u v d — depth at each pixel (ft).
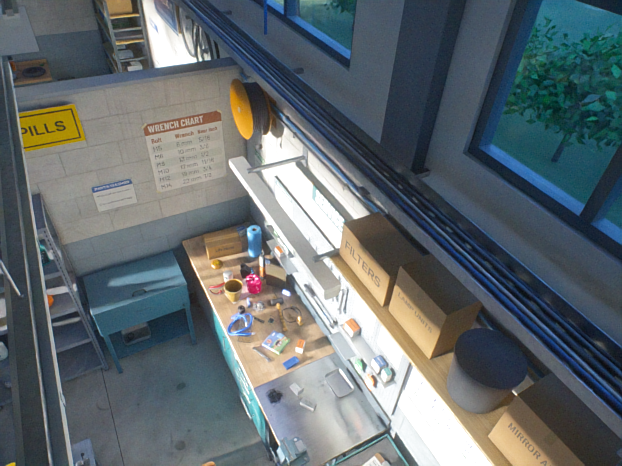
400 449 9.619
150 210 12.619
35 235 4.823
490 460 5.158
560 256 5.091
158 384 13.449
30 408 3.264
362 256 6.821
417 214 5.820
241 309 11.773
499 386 5.035
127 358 14.036
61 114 9.838
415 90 6.028
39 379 3.446
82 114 10.206
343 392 10.329
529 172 5.421
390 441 9.404
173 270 12.963
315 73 8.755
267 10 9.987
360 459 9.100
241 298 12.209
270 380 10.468
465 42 5.400
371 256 6.577
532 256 5.434
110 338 13.711
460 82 5.643
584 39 21.913
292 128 9.776
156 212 12.754
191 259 13.191
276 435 9.536
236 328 11.486
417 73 5.902
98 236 12.335
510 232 5.626
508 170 5.484
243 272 12.837
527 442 4.793
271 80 8.601
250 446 12.253
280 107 10.015
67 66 24.182
